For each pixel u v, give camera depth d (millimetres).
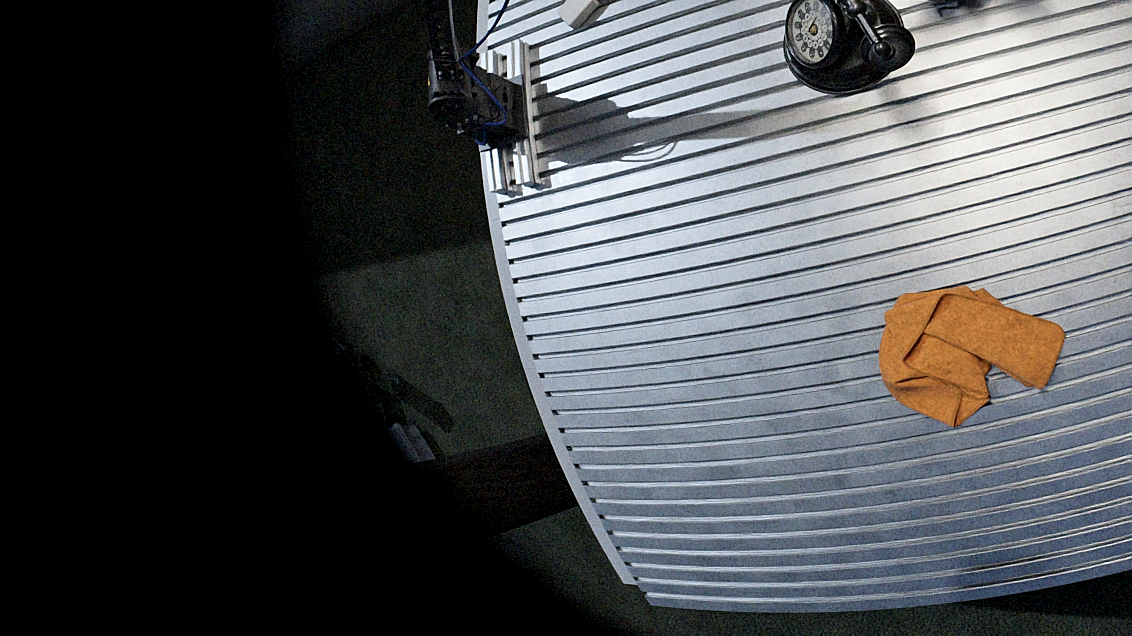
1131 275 815
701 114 868
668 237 811
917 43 907
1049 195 846
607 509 657
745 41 903
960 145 865
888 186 845
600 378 734
